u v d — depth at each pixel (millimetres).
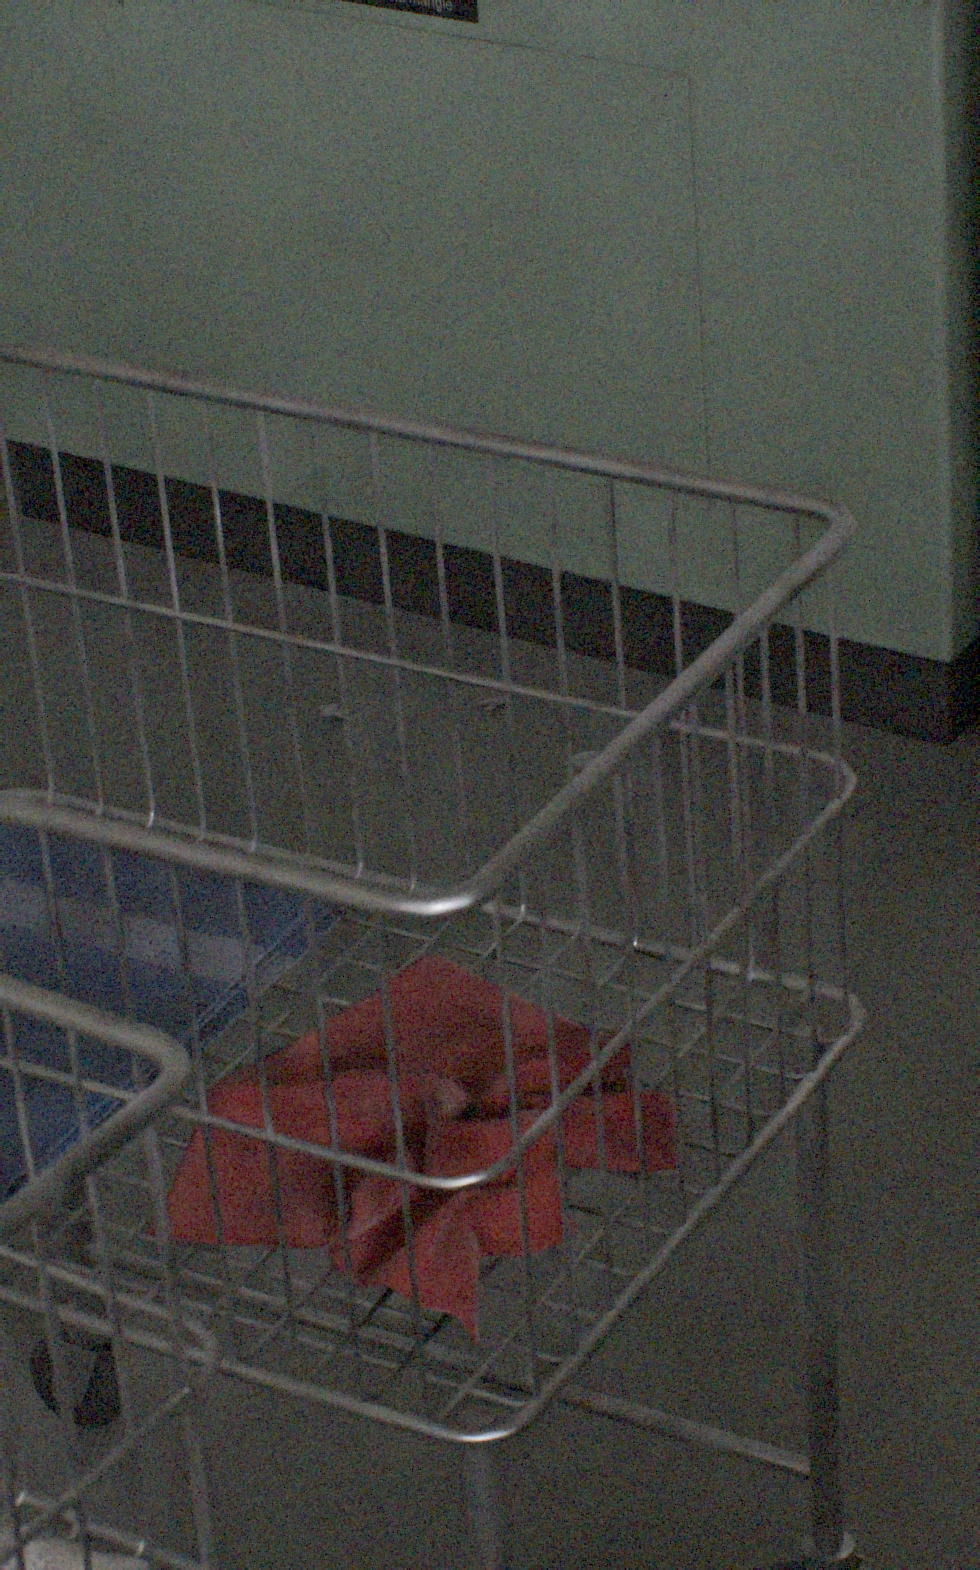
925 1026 3316
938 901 3469
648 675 3825
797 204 3457
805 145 3425
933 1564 2783
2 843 2634
